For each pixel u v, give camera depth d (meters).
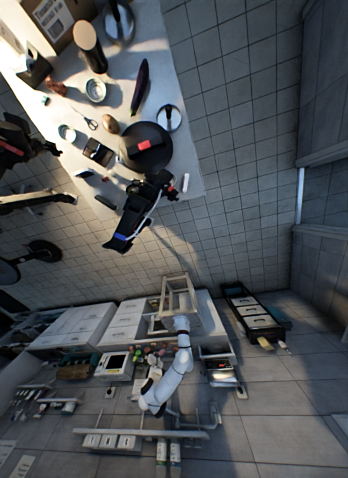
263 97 1.064
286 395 1.040
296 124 1.133
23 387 1.485
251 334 1.294
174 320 1.242
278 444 0.853
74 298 2.375
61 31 0.460
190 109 1.117
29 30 0.486
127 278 2.083
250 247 1.723
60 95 0.558
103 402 1.269
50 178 1.426
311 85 0.962
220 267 1.900
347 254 1.129
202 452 0.891
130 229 0.400
